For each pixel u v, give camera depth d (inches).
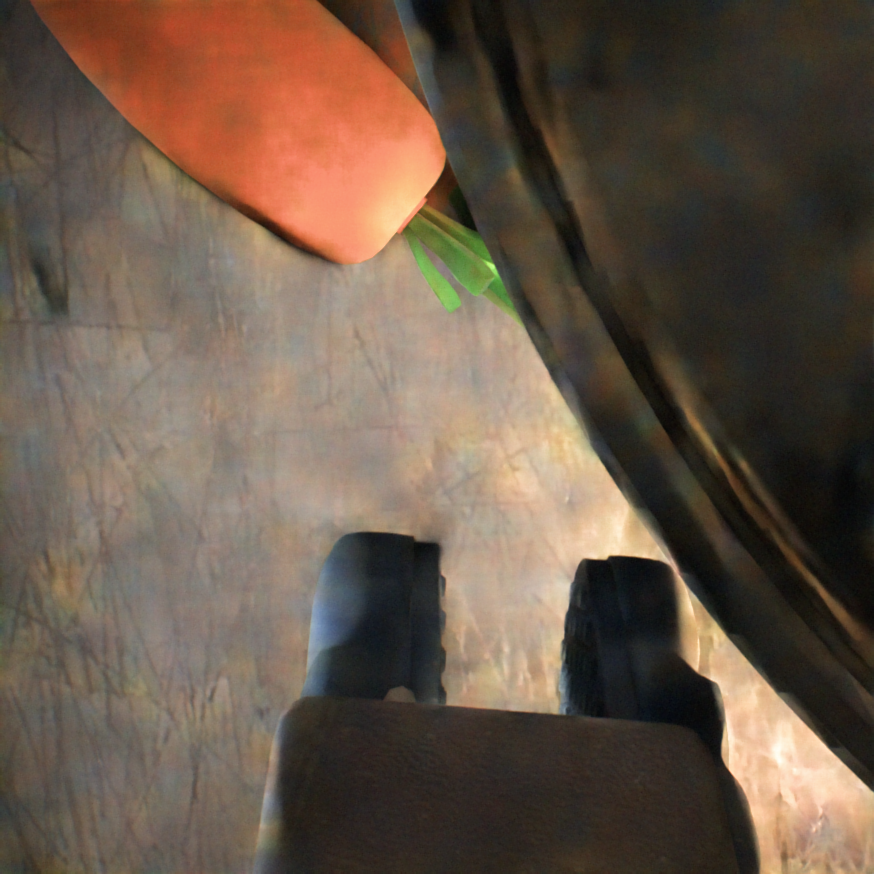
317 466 15.50
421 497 15.44
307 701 5.02
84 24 12.99
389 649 7.64
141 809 16.82
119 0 12.86
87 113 14.88
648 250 6.97
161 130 13.26
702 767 5.04
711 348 7.04
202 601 16.06
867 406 7.01
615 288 6.98
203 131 13.08
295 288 15.05
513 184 6.53
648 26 6.71
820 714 6.96
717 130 6.79
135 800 16.80
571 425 15.03
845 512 7.16
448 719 5.03
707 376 7.08
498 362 14.97
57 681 16.54
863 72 6.64
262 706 16.29
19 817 17.05
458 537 15.49
